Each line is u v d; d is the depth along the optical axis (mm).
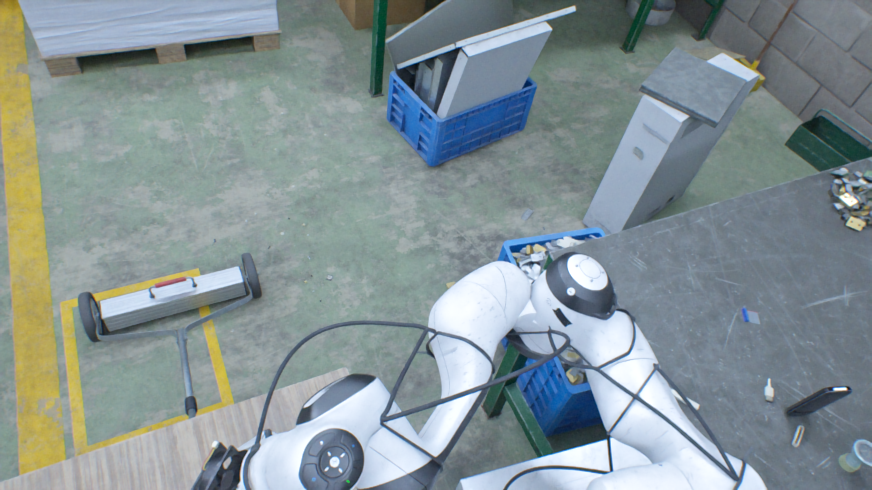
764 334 1387
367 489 720
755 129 3380
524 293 937
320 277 2387
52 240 2333
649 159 2308
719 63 2410
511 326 918
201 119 2854
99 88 2892
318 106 3022
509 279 924
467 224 2663
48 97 2810
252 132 2845
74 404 1960
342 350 2202
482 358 851
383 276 2430
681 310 1399
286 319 2251
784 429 1243
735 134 3327
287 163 2750
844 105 3254
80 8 2724
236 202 2569
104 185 2533
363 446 667
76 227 2385
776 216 1641
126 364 2065
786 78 3510
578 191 2886
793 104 3510
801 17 3347
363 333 2257
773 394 1291
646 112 2224
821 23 3259
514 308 910
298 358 2160
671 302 1410
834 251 1585
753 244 1563
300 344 838
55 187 2493
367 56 3335
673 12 4086
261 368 2118
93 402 1972
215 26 3032
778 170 3180
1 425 1894
